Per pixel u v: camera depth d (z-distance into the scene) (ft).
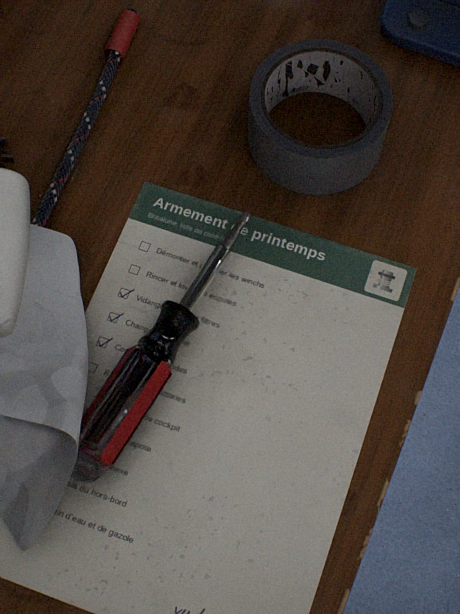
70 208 2.356
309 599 1.991
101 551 2.025
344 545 2.039
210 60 2.538
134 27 2.547
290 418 2.147
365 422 2.145
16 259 1.209
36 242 2.240
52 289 2.174
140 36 2.567
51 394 2.002
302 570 2.014
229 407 2.156
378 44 2.566
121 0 2.616
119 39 2.510
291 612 1.980
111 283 2.274
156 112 2.471
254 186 2.386
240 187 2.385
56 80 2.507
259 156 2.363
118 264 2.294
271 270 2.292
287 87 2.451
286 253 2.311
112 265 2.293
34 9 2.600
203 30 2.577
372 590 4.846
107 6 2.607
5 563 2.013
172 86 2.503
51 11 2.598
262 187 2.385
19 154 2.416
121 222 2.342
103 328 2.228
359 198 2.376
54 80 2.507
